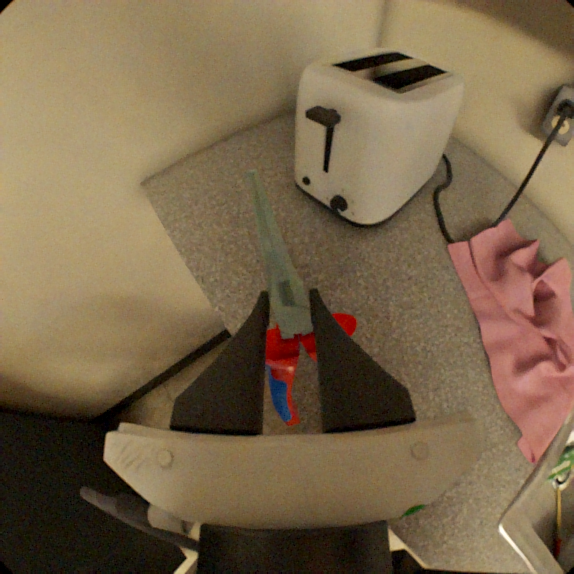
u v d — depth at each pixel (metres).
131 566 0.467
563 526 0.235
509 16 0.205
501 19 0.223
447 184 0.411
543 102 0.274
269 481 0.066
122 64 0.256
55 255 0.402
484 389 0.269
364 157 0.270
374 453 0.070
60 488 0.492
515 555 0.153
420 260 0.350
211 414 0.089
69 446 0.673
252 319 0.129
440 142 0.319
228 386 0.098
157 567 0.551
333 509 0.059
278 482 0.066
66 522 0.408
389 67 0.255
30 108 0.205
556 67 0.205
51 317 0.482
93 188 0.377
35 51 0.151
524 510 0.183
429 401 0.269
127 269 0.567
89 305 0.552
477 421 0.075
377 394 0.091
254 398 0.095
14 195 0.269
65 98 0.235
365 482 0.064
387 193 0.311
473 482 0.218
